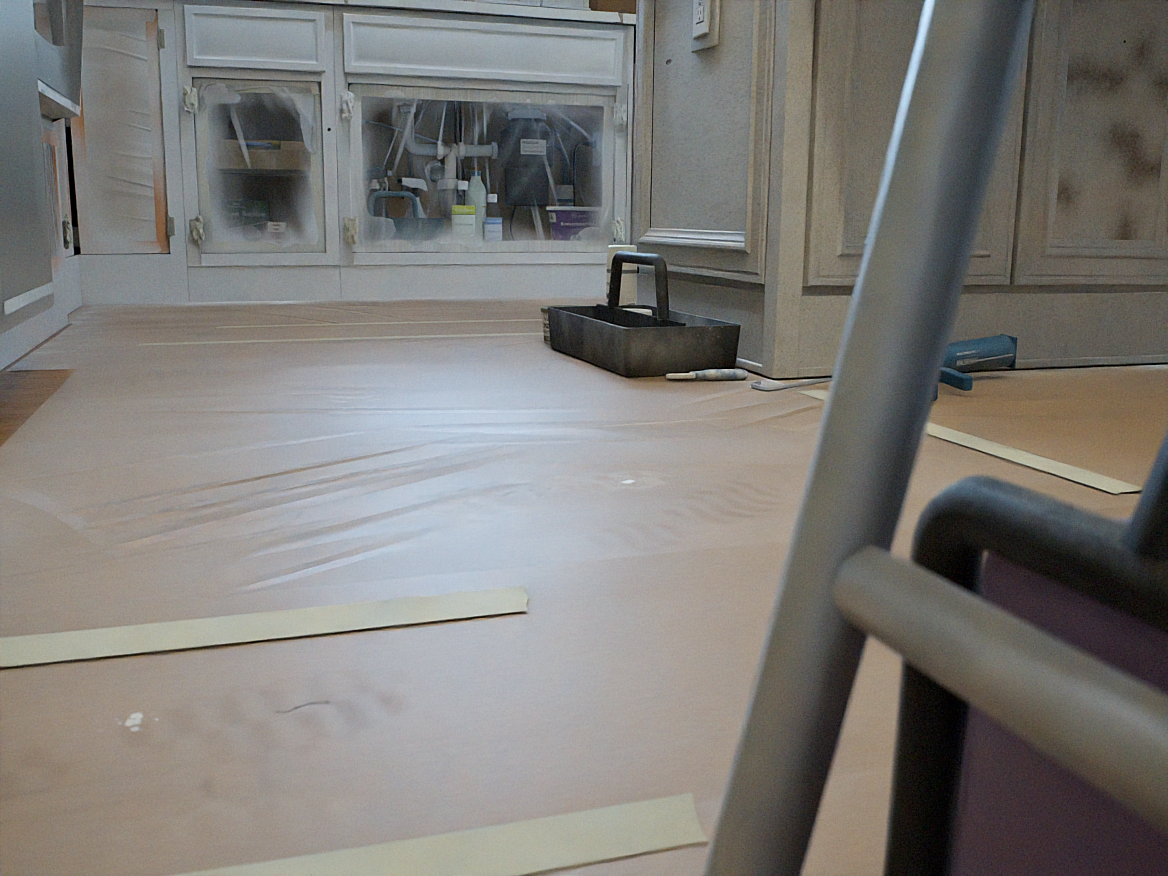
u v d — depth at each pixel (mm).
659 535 890
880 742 542
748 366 1844
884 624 255
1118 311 1981
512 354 2030
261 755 521
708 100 1955
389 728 551
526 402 1513
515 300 3312
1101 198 1917
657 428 1339
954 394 1639
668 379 1743
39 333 2140
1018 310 1904
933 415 1459
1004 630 225
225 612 704
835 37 1671
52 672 609
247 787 491
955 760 357
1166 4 1882
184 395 1537
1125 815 279
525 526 911
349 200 3216
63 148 2883
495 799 485
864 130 1731
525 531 896
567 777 505
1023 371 1904
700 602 739
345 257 3245
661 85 2163
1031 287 1915
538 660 639
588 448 1219
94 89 2938
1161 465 264
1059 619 300
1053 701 203
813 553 285
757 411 1465
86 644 645
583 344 1924
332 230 3217
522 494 1015
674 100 2104
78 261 2995
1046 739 205
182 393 1554
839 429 282
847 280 1764
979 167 270
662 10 2136
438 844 445
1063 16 1797
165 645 646
